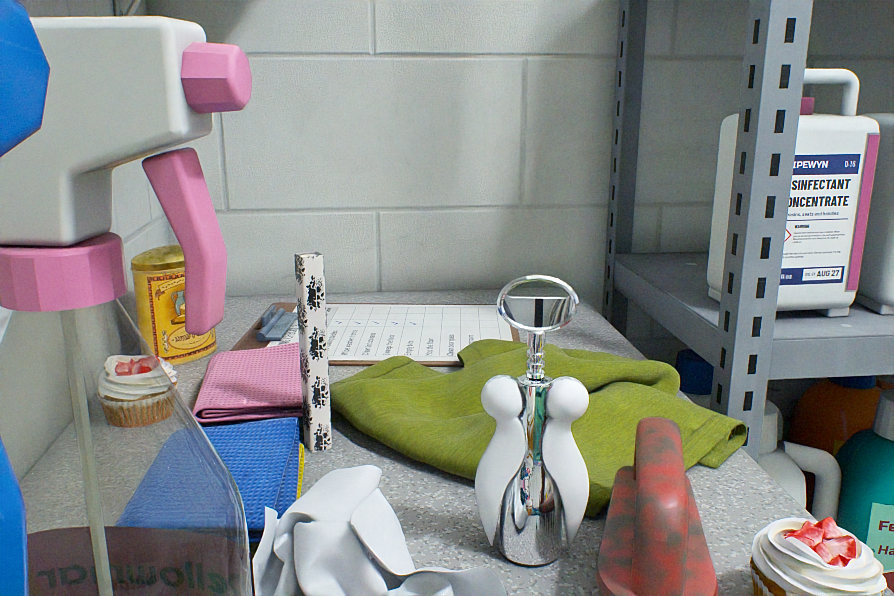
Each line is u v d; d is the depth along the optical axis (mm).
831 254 777
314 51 1001
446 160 1057
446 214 1077
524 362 680
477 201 1077
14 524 86
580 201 1093
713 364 785
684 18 1041
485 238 1093
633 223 1110
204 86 192
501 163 1067
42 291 203
